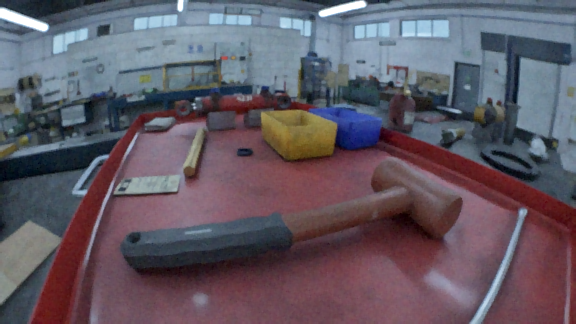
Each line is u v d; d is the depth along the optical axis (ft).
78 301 0.335
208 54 15.012
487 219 0.736
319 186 1.071
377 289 0.511
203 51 14.780
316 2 29.694
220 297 0.484
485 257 0.536
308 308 0.468
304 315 0.449
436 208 0.627
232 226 0.602
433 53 21.098
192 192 0.969
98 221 0.671
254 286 0.530
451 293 0.444
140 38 12.357
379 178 0.894
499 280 0.376
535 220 0.640
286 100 2.255
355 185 1.084
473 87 17.973
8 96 12.082
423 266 0.566
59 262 0.333
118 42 11.659
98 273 0.451
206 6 24.356
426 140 1.807
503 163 1.182
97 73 11.518
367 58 30.583
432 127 2.371
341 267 0.599
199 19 24.614
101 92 12.152
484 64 15.590
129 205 0.814
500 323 0.293
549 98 10.049
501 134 2.219
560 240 0.462
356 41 31.774
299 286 0.536
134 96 11.328
